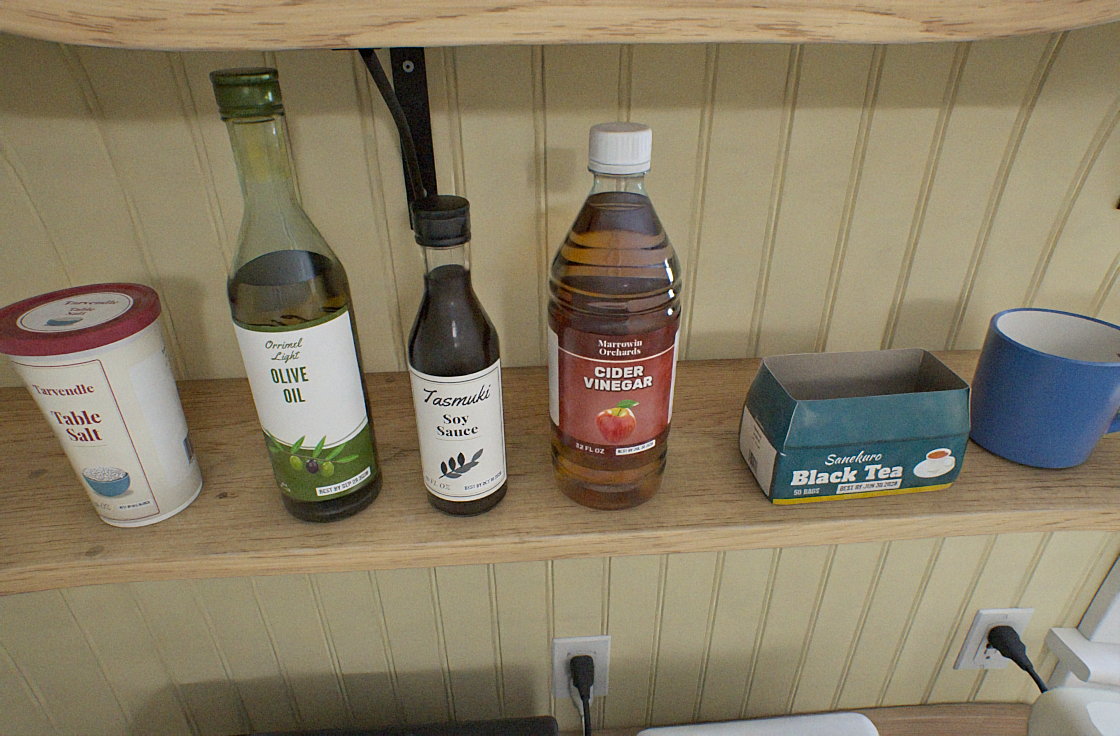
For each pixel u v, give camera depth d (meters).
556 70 0.493
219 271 0.550
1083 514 0.447
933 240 0.581
